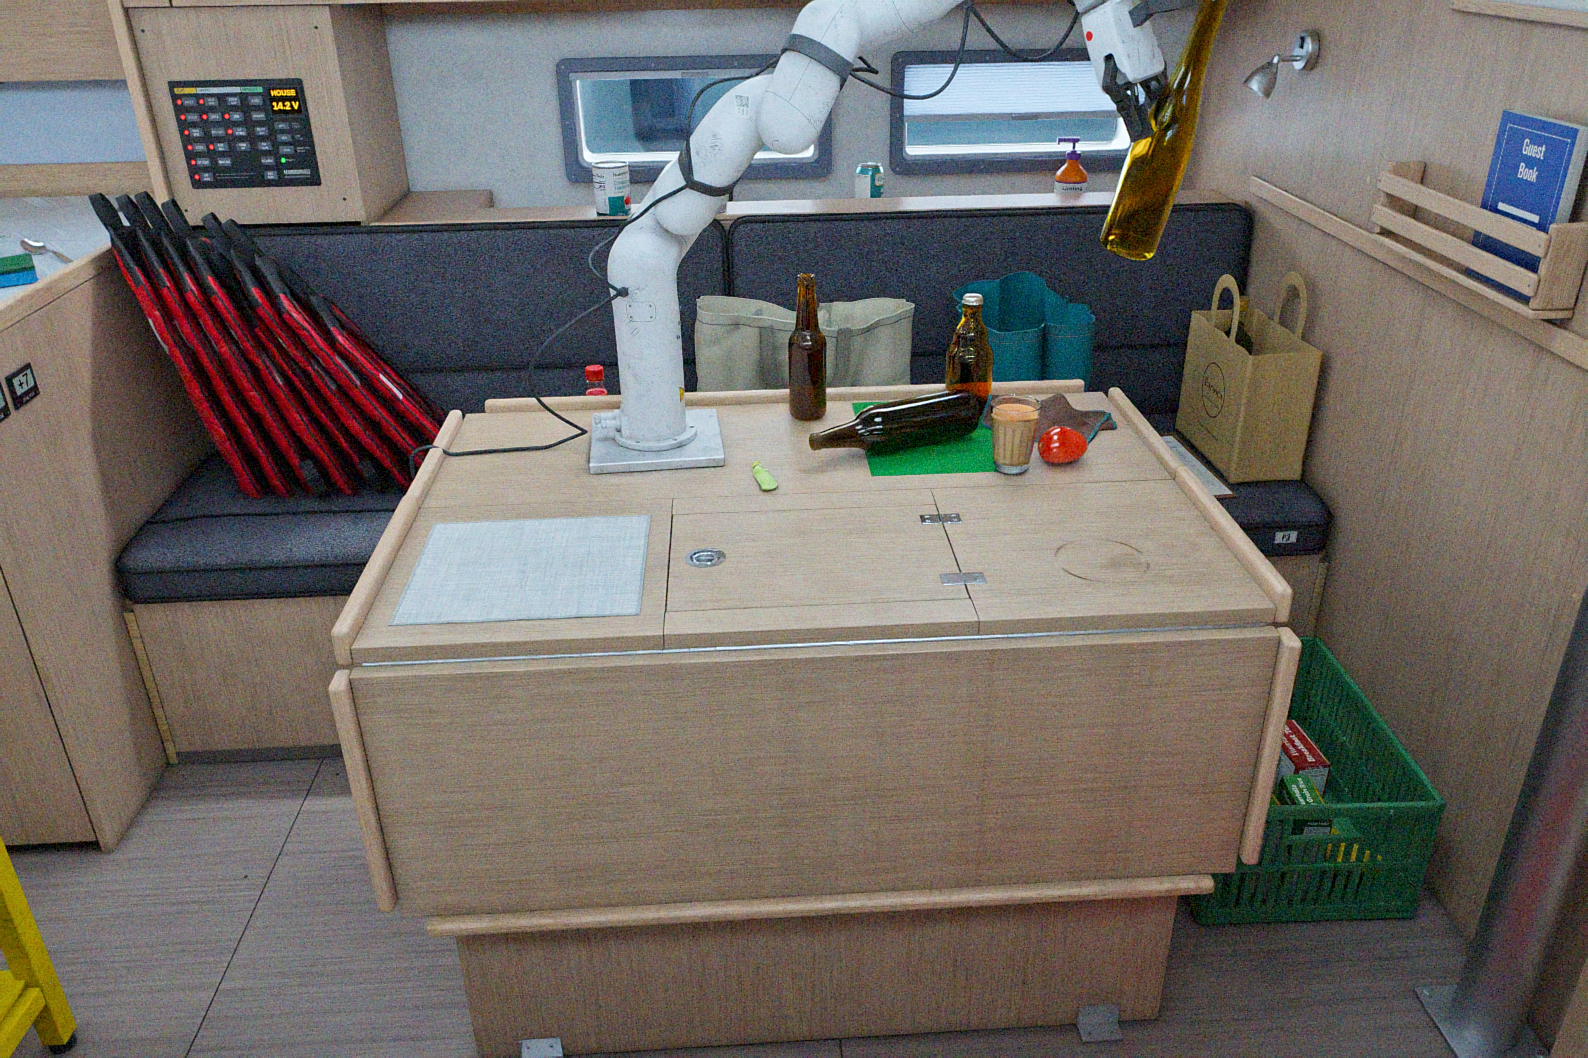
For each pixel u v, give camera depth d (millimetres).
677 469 1796
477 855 1486
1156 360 2675
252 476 2305
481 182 2877
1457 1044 1732
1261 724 1472
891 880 1547
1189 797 1516
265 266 2150
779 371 2281
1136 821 1529
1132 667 1422
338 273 2486
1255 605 1428
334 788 2283
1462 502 1880
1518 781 1771
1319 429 2332
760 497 1706
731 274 2553
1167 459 1769
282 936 1954
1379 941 1916
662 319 1749
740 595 1464
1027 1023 1772
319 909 2006
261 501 2321
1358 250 2161
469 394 2604
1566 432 1638
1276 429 2330
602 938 1645
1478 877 1878
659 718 1412
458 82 2774
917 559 1539
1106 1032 1763
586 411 2011
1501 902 1636
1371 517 2153
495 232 2485
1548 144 1592
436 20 2713
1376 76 2078
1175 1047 1743
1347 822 2146
